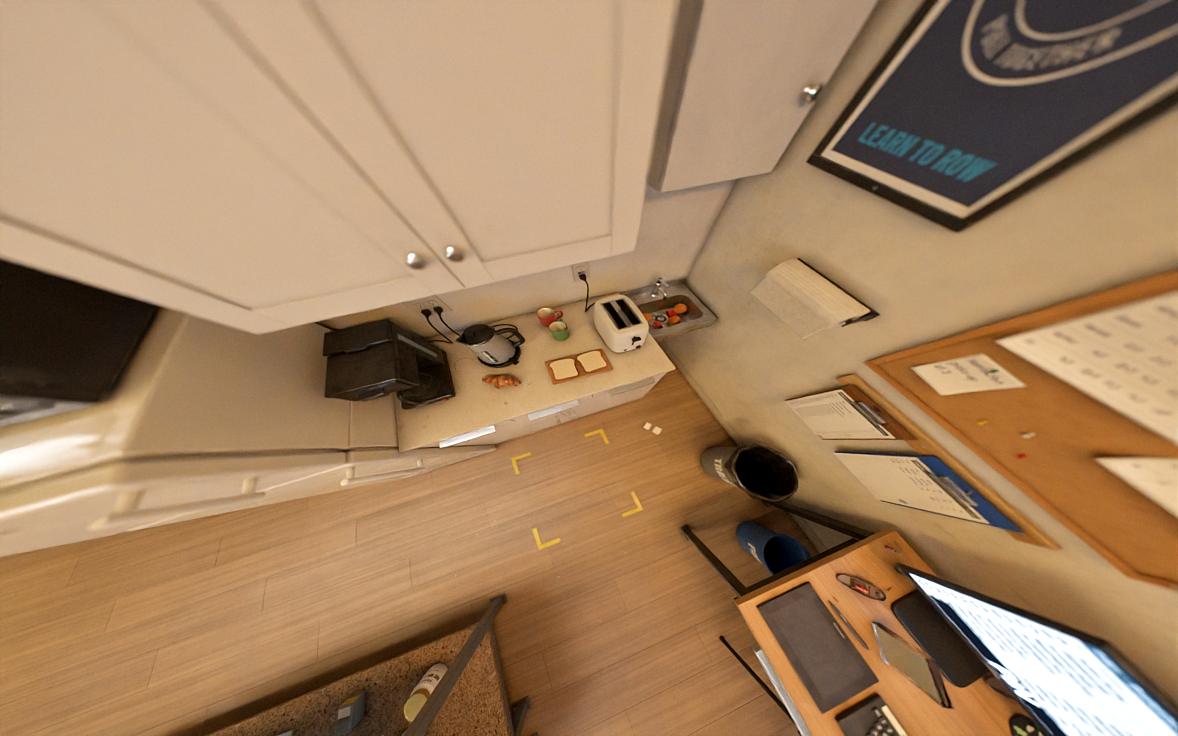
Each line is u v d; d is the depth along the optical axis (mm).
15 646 1230
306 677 1164
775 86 499
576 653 1191
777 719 1082
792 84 506
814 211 677
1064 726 528
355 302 524
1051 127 361
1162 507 415
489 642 1084
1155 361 369
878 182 536
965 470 626
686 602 1277
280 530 1461
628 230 573
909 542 867
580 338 1107
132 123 247
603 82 327
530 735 1068
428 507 1511
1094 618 550
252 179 309
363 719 980
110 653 1213
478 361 1053
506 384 963
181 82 234
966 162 435
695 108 492
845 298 642
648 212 849
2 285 373
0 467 368
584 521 1463
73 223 297
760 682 979
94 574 1369
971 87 401
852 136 544
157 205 305
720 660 1173
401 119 301
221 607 1293
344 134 294
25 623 1272
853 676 676
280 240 380
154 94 236
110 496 383
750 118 543
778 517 1460
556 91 321
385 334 747
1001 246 445
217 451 472
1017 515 577
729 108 511
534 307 1161
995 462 569
